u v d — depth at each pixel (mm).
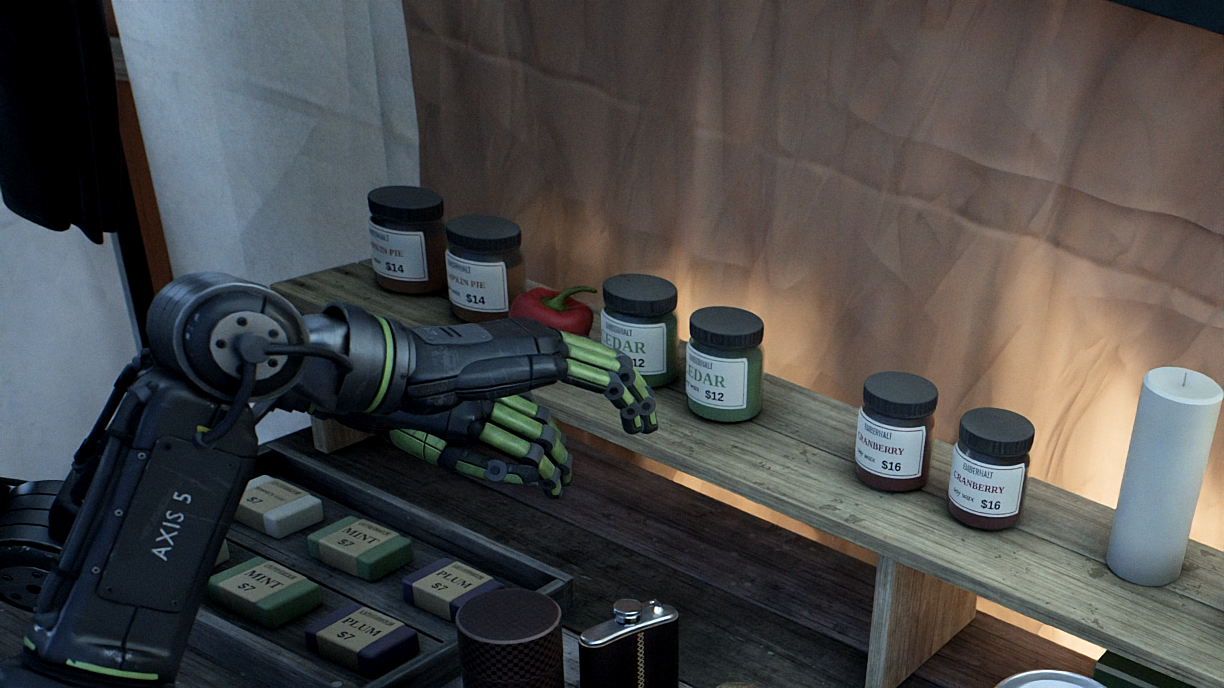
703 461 1336
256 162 1898
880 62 1409
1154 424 1218
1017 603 1253
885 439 1319
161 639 746
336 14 1727
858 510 1317
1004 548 1313
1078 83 1349
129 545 724
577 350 875
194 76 1870
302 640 1284
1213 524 1512
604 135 1598
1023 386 1529
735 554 1566
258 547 1387
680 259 1637
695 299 1640
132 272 1736
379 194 1468
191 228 2024
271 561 1329
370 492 1454
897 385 1331
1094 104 1350
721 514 1631
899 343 1569
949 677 1453
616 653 1237
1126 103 1322
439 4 1608
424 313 1479
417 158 1780
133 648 736
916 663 1445
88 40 1413
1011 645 1525
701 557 1547
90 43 1415
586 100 1592
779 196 1526
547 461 1069
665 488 1655
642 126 1569
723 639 1430
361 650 1249
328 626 1266
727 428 1401
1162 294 1413
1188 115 1318
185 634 755
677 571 1521
